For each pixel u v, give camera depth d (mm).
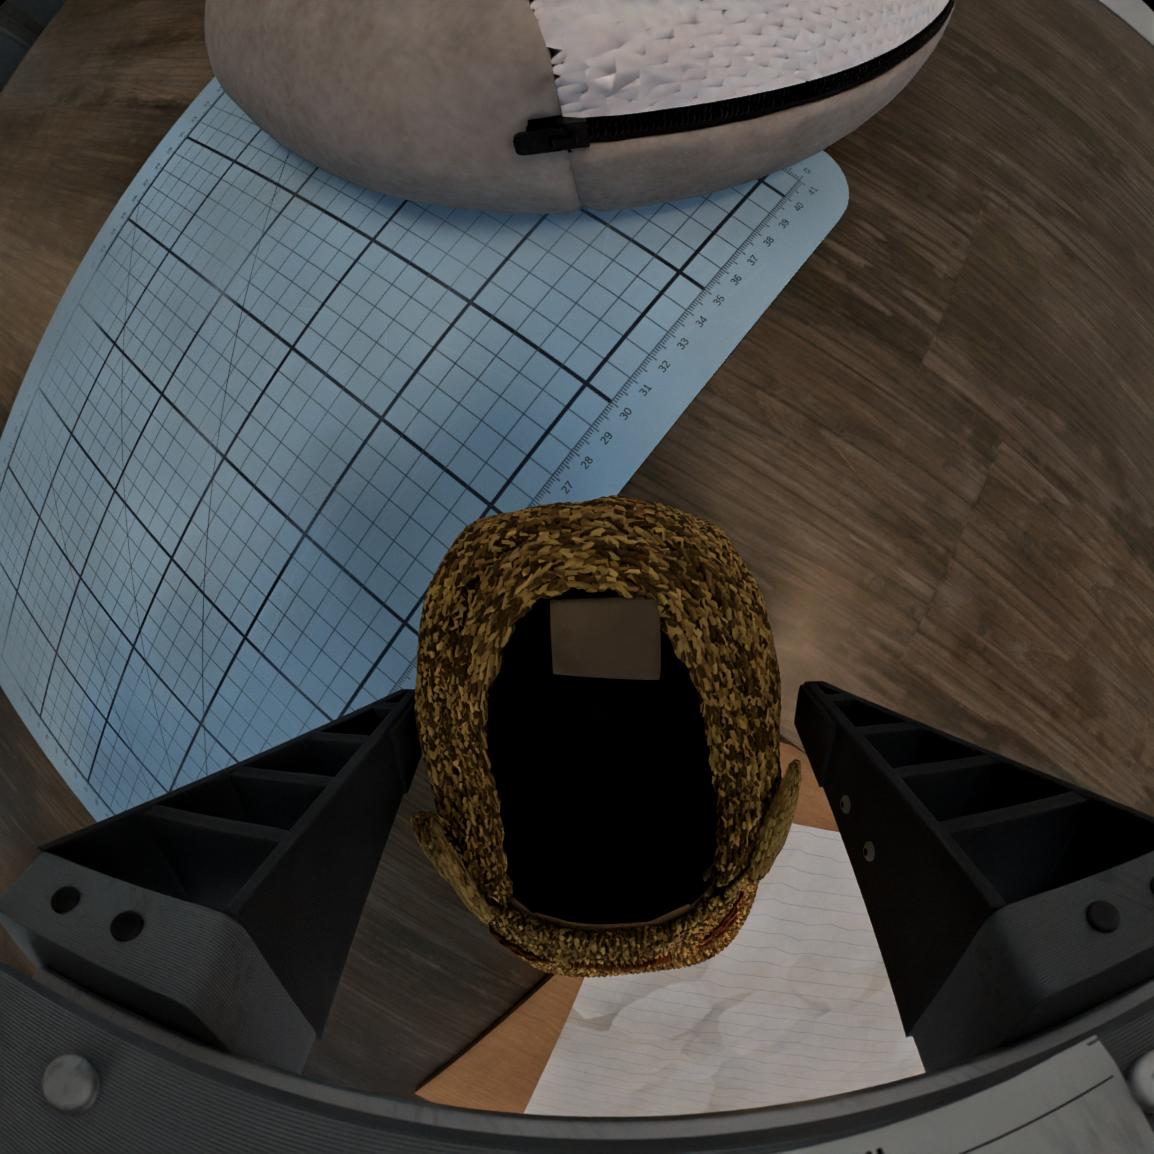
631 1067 196
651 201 144
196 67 177
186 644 199
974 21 135
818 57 89
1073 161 140
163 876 65
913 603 171
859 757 79
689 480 175
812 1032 184
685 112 102
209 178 179
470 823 93
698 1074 193
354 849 77
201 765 205
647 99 97
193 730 203
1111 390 152
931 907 53
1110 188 139
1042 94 137
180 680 201
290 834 62
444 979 205
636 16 77
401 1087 219
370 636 189
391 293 177
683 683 127
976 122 146
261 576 192
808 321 165
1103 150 136
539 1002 197
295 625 192
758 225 161
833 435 169
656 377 171
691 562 91
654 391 171
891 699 174
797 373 168
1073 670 165
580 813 131
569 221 168
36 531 207
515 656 126
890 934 62
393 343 178
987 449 162
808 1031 185
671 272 166
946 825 57
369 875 80
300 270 179
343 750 90
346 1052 219
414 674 189
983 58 139
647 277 167
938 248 156
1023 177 146
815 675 177
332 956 64
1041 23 127
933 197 154
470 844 91
